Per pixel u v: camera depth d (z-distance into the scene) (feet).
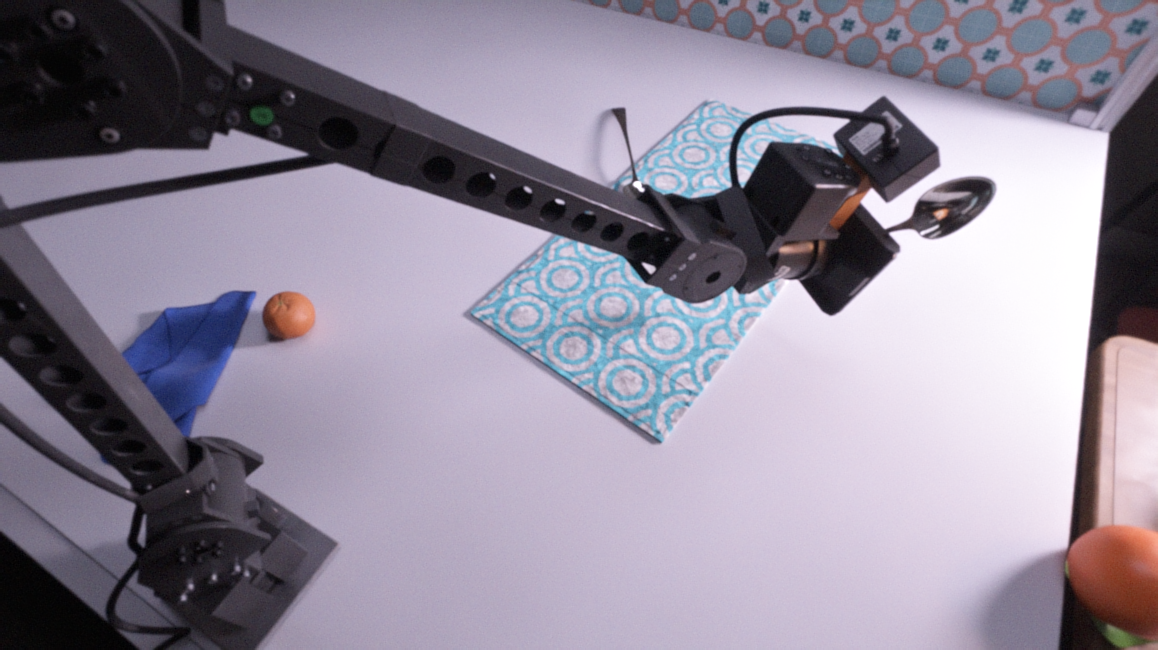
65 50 0.663
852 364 2.425
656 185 3.099
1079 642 1.990
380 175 1.013
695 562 1.989
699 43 3.938
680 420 2.303
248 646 1.859
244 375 2.504
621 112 3.461
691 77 3.705
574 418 2.326
